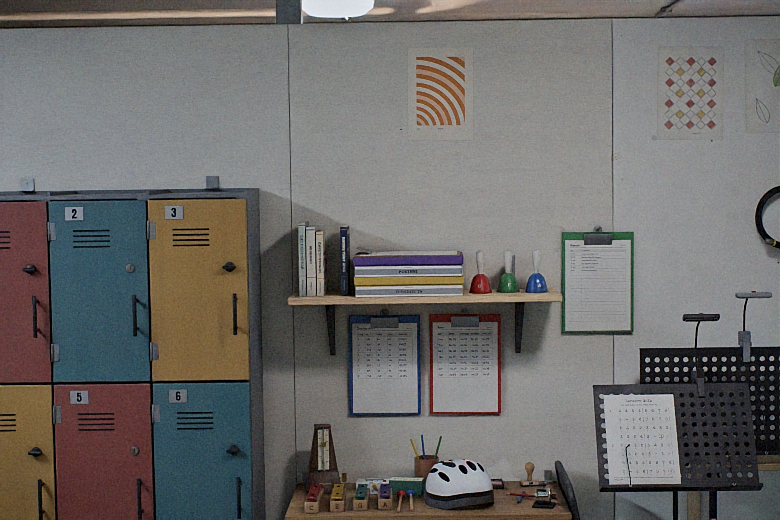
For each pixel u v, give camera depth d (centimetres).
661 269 476.4
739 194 474.5
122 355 445.6
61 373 446.3
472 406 478.7
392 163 475.7
